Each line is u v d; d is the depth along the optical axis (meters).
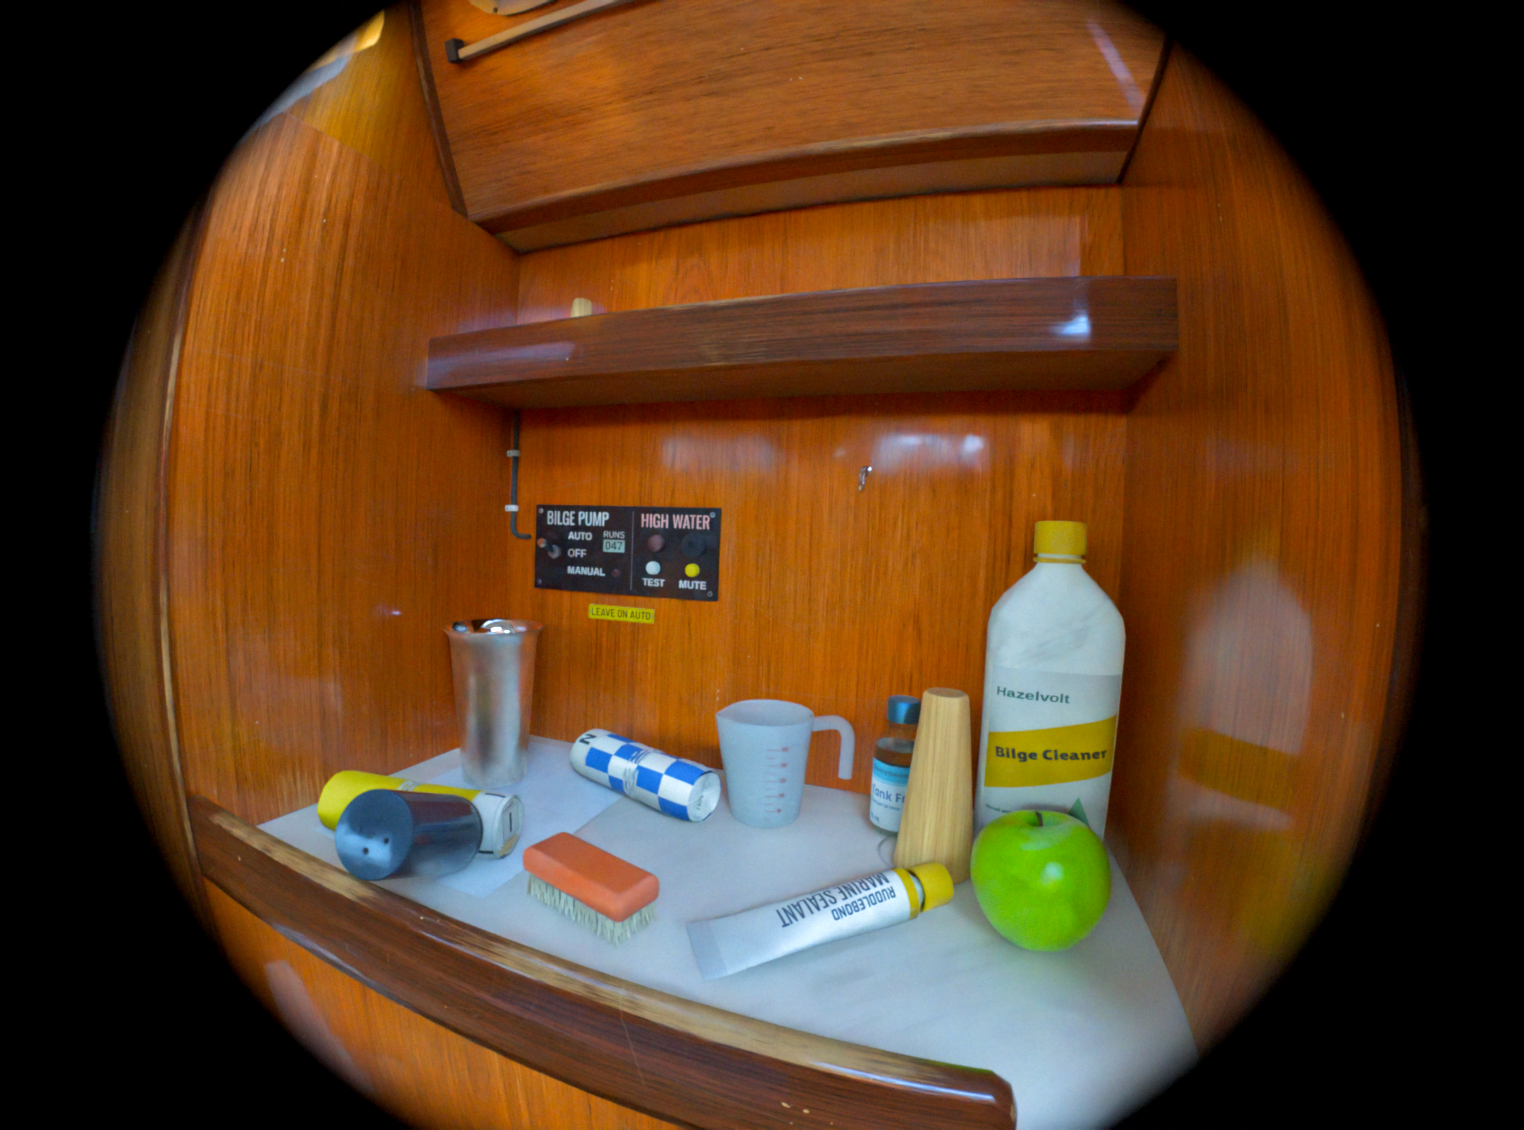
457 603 0.564
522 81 0.462
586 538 0.589
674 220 0.551
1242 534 0.248
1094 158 0.409
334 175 0.397
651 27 0.415
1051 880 0.281
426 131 0.487
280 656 0.395
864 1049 0.194
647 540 0.567
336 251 0.411
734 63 0.417
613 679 0.588
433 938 0.244
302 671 0.412
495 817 0.362
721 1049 0.199
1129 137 0.375
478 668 0.470
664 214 0.540
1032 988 0.270
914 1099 0.177
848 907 0.311
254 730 0.375
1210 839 0.252
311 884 0.272
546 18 0.417
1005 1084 0.177
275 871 0.283
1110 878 0.292
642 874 0.321
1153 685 0.356
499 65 0.458
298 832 0.376
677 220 0.551
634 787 0.461
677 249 0.555
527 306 0.612
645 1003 0.214
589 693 0.598
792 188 0.490
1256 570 0.234
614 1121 0.216
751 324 0.413
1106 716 0.358
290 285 0.380
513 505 0.614
